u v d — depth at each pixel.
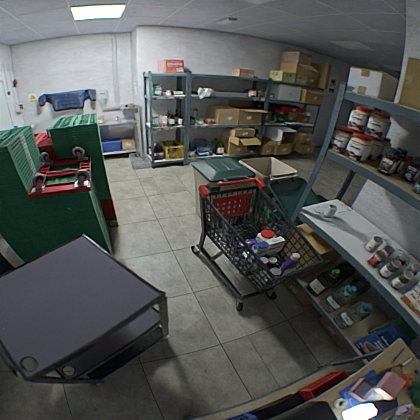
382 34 1.289
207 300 1.741
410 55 0.676
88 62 3.258
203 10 1.826
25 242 1.584
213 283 1.905
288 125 4.170
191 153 4.061
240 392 0.965
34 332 0.599
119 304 0.756
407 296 0.708
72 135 1.755
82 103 3.618
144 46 2.869
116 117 3.953
